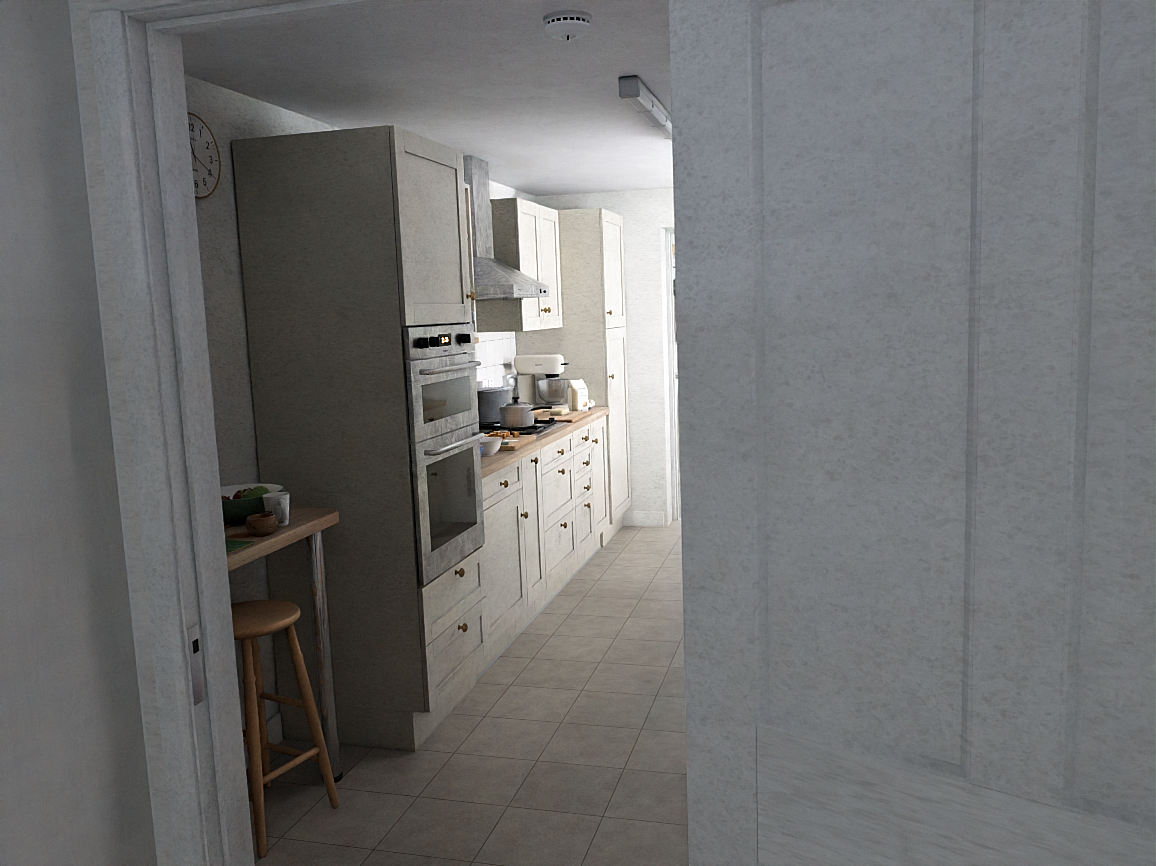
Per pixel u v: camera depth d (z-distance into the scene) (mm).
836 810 1156
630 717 3546
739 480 1182
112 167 1434
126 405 1505
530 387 5845
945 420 1021
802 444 1126
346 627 3331
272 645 3430
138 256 1448
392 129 3034
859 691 1120
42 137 1386
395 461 3192
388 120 3791
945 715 1063
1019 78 926
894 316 1037
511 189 6006
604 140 4430
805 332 1106
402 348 3134
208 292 3080
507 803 2958
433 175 3351
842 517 1106
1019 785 1013
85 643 1465
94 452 1484
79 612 1454
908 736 1093
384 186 3066
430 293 3325
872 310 1052
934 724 1069
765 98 1108
